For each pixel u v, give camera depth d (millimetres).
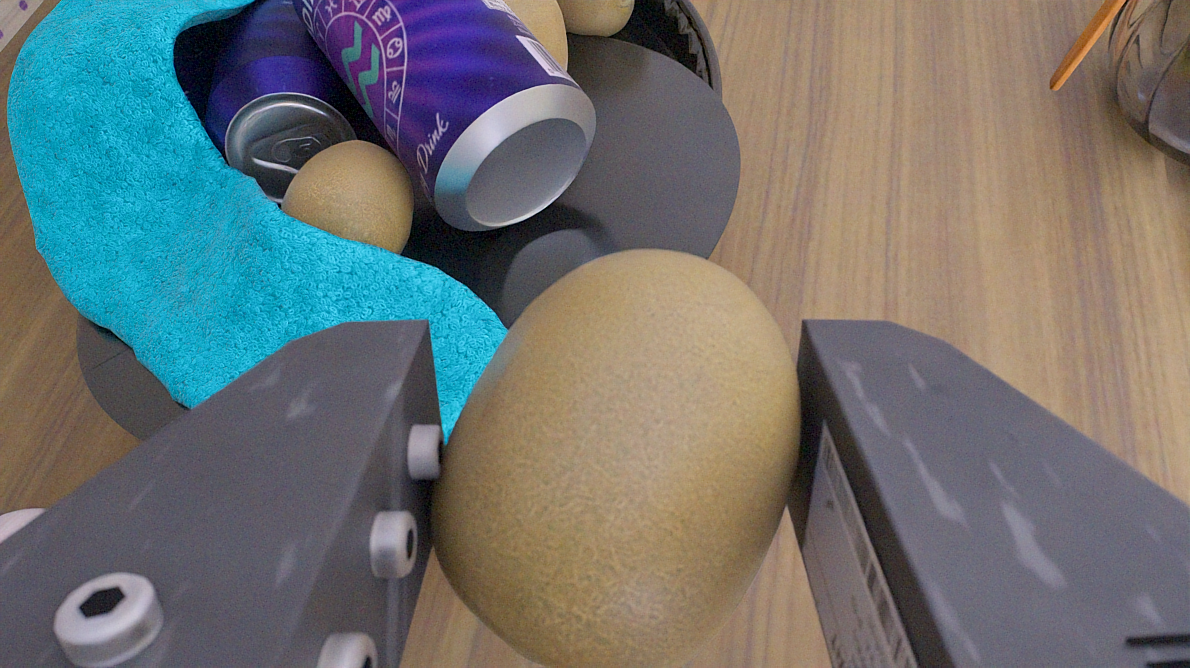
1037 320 277
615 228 268
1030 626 55
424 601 252
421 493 92
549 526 74
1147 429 252
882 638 66
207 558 62
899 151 325
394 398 81
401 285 235
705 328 78
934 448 73
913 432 75
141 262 280
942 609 56
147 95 275
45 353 325
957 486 68
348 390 83
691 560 76
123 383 261
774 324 87
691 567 76
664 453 74
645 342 77
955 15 364
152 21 274
